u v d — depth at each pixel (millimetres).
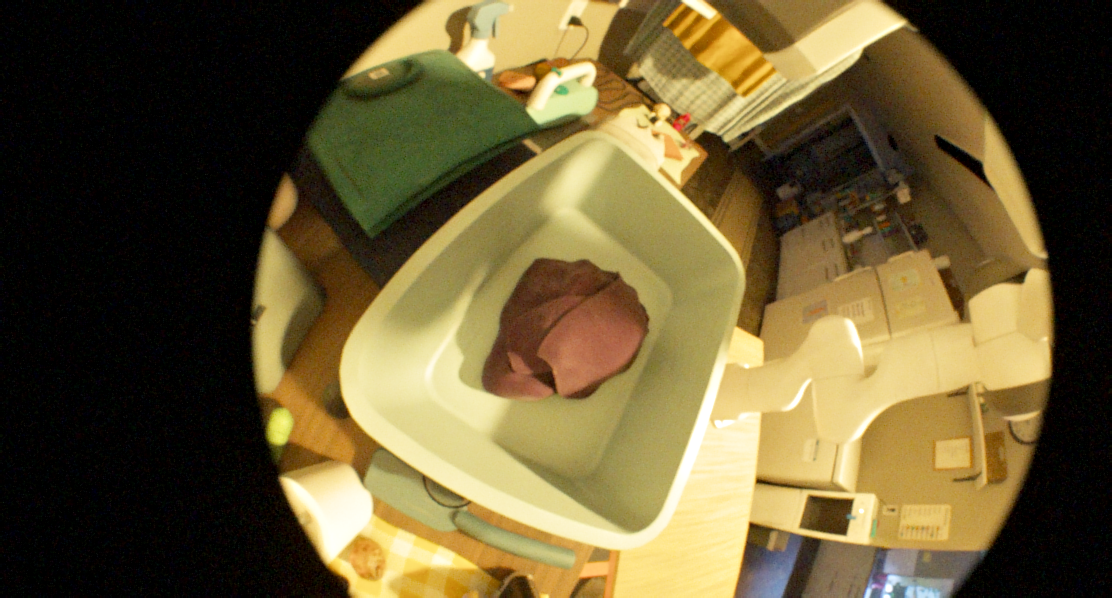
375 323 109
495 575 187
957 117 671
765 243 3025
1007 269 128
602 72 645
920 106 1077
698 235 343
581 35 489
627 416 323
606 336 268
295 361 112
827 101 3025
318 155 83
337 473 106
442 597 138
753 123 711
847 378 384
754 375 556
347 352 93
